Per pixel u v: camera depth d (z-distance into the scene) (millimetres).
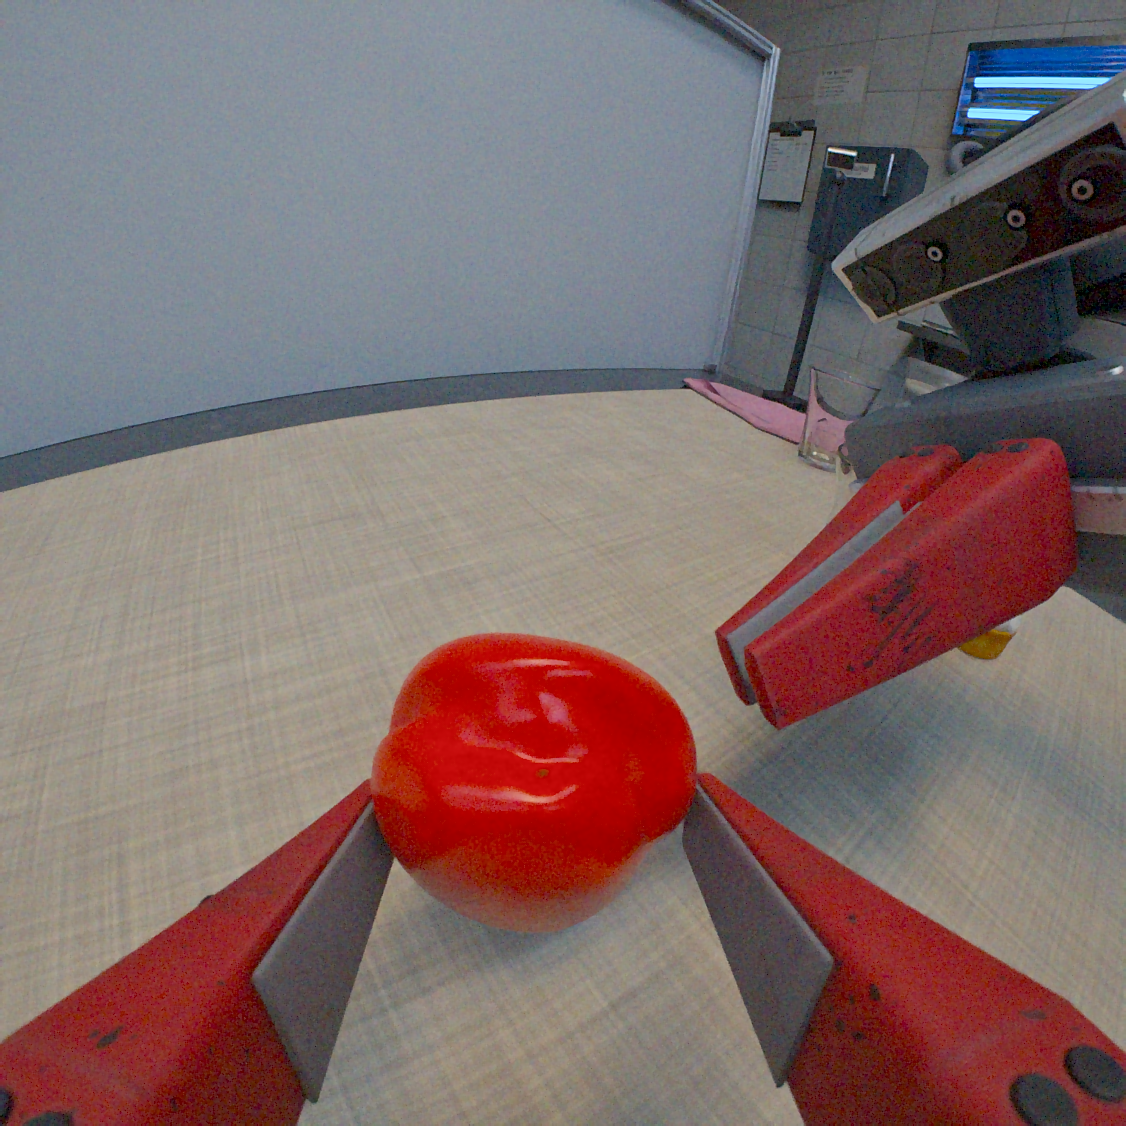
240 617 209
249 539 263
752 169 639
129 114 262
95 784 125
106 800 122
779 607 86
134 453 359
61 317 320
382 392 532
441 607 234
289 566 246
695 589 266
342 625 215
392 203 449
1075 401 62
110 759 135
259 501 301
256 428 418
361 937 60
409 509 309
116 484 306
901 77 995
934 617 72
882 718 193
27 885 90
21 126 215
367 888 66
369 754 162
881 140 1149
